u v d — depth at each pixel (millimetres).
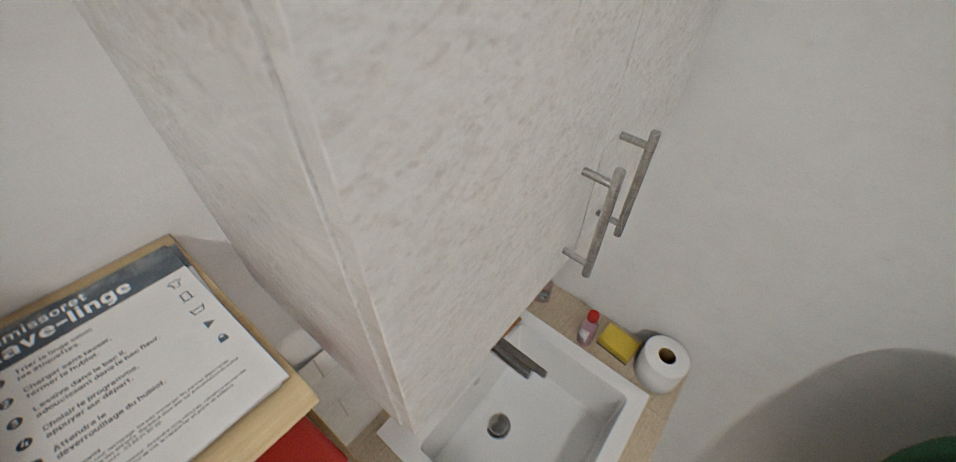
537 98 261
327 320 329
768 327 859
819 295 751
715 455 1229
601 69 327
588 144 390
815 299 760
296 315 436
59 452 254
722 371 1016
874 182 603
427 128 187
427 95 177
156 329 317
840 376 815
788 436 995
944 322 645
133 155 347
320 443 491
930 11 477
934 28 483
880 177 595
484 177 254
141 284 345
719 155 726
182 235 413
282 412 285
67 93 297
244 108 171
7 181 294
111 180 343
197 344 310
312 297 315
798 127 626
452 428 1051
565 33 251
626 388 1023
